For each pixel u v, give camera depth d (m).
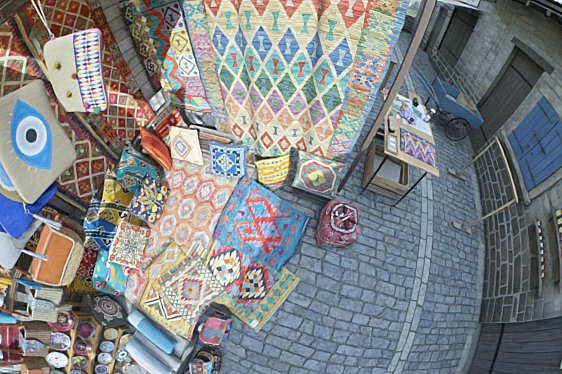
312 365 1.251
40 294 0.295
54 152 0.299
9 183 0.156
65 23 0.408
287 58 0.980
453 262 1.596
